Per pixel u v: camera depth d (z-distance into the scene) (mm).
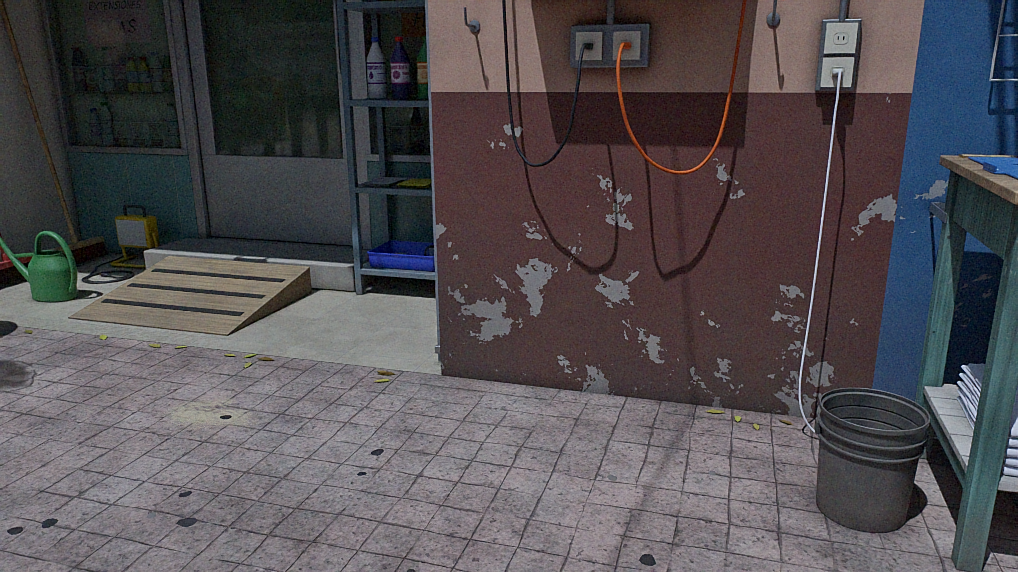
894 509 1616
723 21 1953
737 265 2108
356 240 3298
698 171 2071
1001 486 1452
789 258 2063
